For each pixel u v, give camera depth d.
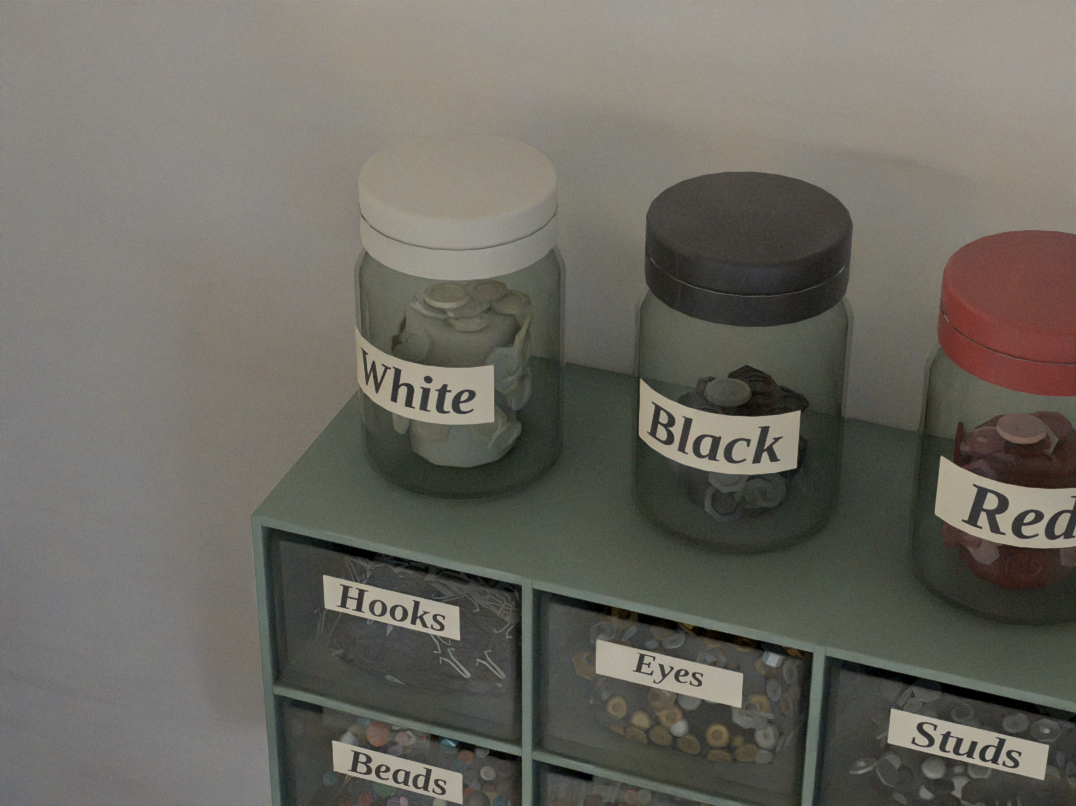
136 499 1.023
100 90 0.922
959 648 0.756
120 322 0.977
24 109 0.940
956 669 0.747
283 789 0.884
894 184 0.819
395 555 0.803
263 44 0.884
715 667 0.777
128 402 0.997
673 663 0.783
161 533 1.028
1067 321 0.712
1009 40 0.778
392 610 0.816
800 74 0.811
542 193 0.782
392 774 0.856
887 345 0.851
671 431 0.780
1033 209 0.805
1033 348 0.711
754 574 0.789
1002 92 0.788
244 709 1.063
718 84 0.824
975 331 0.721
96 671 1.086
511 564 0.794
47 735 1.120
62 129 0.938
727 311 0.751
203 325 0.962
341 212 0.909
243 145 0.910
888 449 0.853
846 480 0.836
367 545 0.806
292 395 0.963
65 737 1.116
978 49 0.783
